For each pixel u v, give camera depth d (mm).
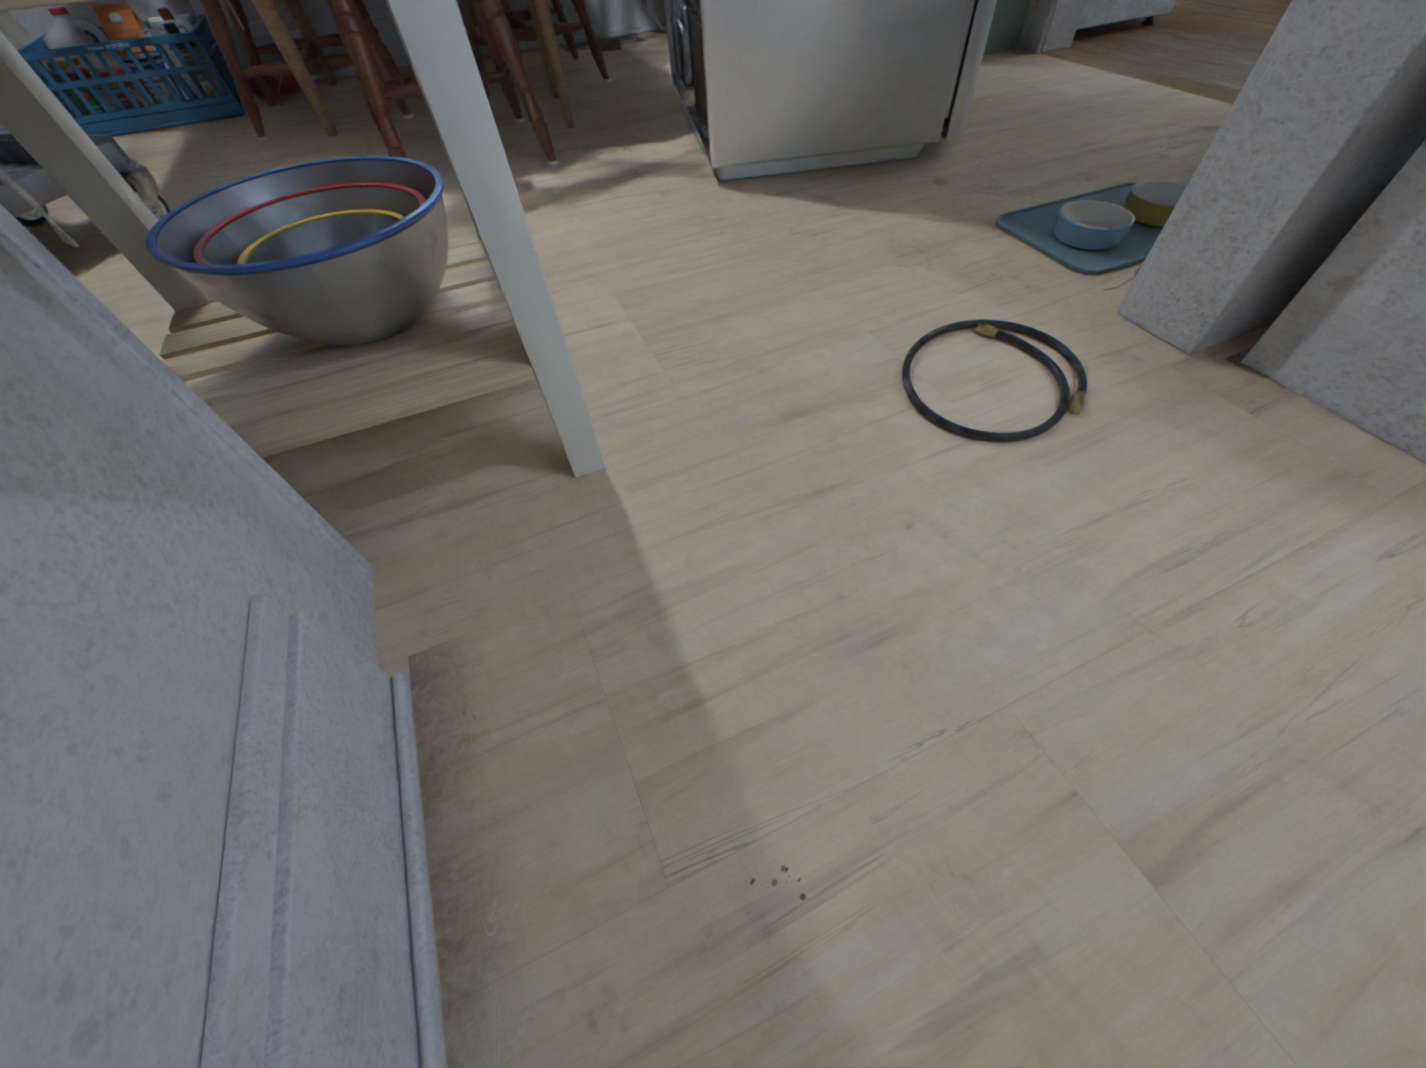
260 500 458
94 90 1620
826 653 534
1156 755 464
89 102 1649
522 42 2217
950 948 390
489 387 556
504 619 572
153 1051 227
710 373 823
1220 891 404
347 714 427
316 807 352
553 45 1427
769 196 1222
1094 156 1293
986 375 794
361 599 566
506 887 423
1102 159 1280
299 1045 274
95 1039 210
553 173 1361
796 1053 359
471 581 603
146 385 378
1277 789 444
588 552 622
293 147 1567
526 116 1666
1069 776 457
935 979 379
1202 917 395
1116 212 1022
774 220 1144
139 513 329
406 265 525
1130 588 566
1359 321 663
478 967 393
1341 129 588
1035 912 400
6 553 247
